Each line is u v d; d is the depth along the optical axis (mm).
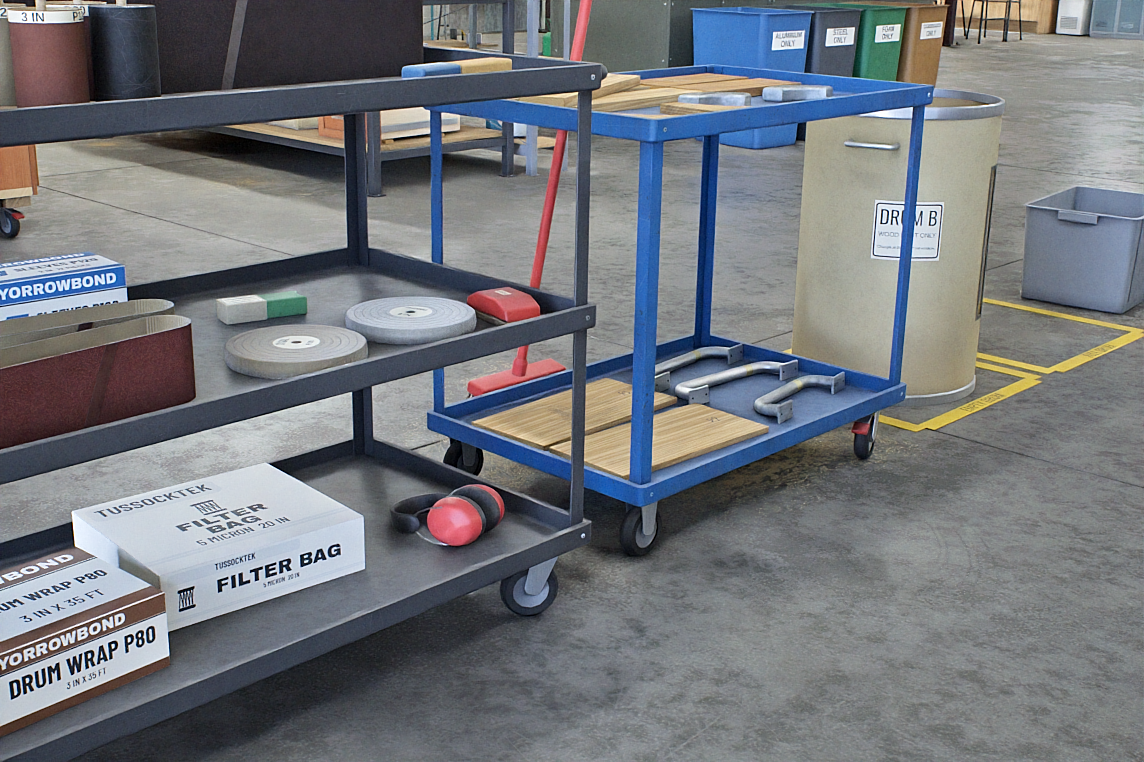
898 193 3320
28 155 5020
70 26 1574
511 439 2721
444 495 2428
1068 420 3385
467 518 2287
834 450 3160
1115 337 4099
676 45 7780
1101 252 4329
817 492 2921
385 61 2225
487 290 2277
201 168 6654
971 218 3380
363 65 2195
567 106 2566
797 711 2096
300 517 2205
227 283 2429
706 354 3370
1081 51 14546
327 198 5977
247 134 6599
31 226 5326
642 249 2393
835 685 2171
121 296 2072
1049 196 4592
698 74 3217
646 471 2512
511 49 6414
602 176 6632
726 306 4363
